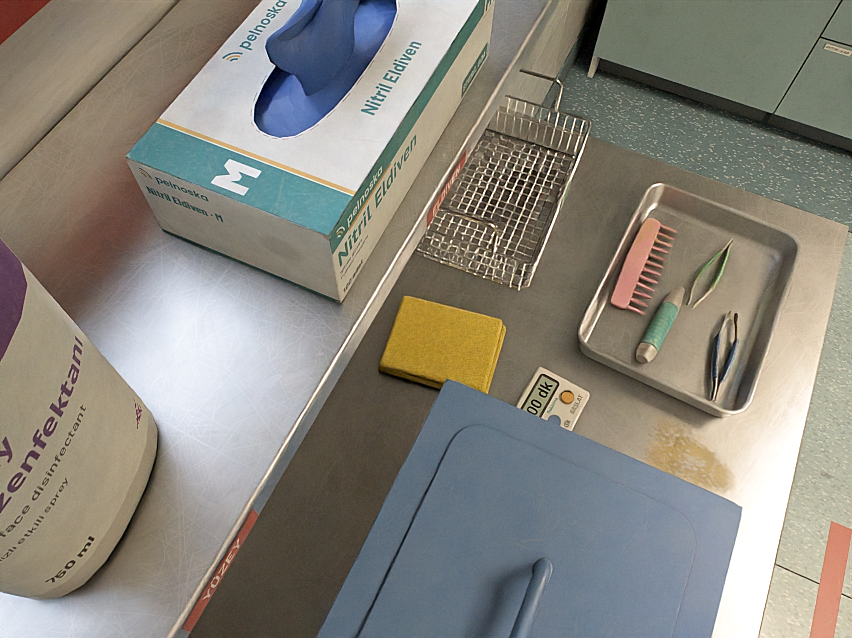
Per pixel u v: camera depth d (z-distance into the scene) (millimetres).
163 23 509
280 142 368
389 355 866
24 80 427
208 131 371
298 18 357
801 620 1587
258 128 385
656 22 2134
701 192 1030
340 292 387
